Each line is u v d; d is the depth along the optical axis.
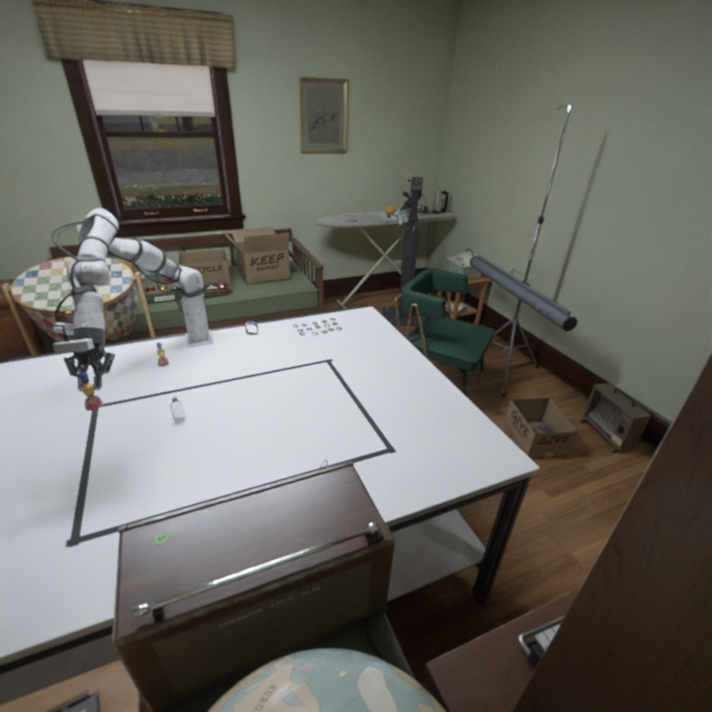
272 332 2.048
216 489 1.230
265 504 0.672
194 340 1.913
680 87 2.147
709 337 2.230
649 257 2.440
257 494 0.688
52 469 1.275
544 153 2.978
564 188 2.879
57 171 3.004
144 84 2.960
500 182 3.419
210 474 1.277
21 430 1.415
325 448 1.386
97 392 1.603
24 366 1.736
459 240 4.051
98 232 1.326
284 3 3.027
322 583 0.603
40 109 2.808
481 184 3.629
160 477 1.261
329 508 0.669
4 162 2.870
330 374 1.755
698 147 2.122
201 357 1.836
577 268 2.898
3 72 2.656
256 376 1.725
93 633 0.948
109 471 1.275
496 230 3.561
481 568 1.666
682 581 0.334
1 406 1.517
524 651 0.878
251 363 1.808
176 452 1.350
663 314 2.425
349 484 0.711
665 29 2.162
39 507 1.159
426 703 0.363
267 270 3.372
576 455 2.500
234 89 3.167
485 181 3.577
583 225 2.796
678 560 0.334
